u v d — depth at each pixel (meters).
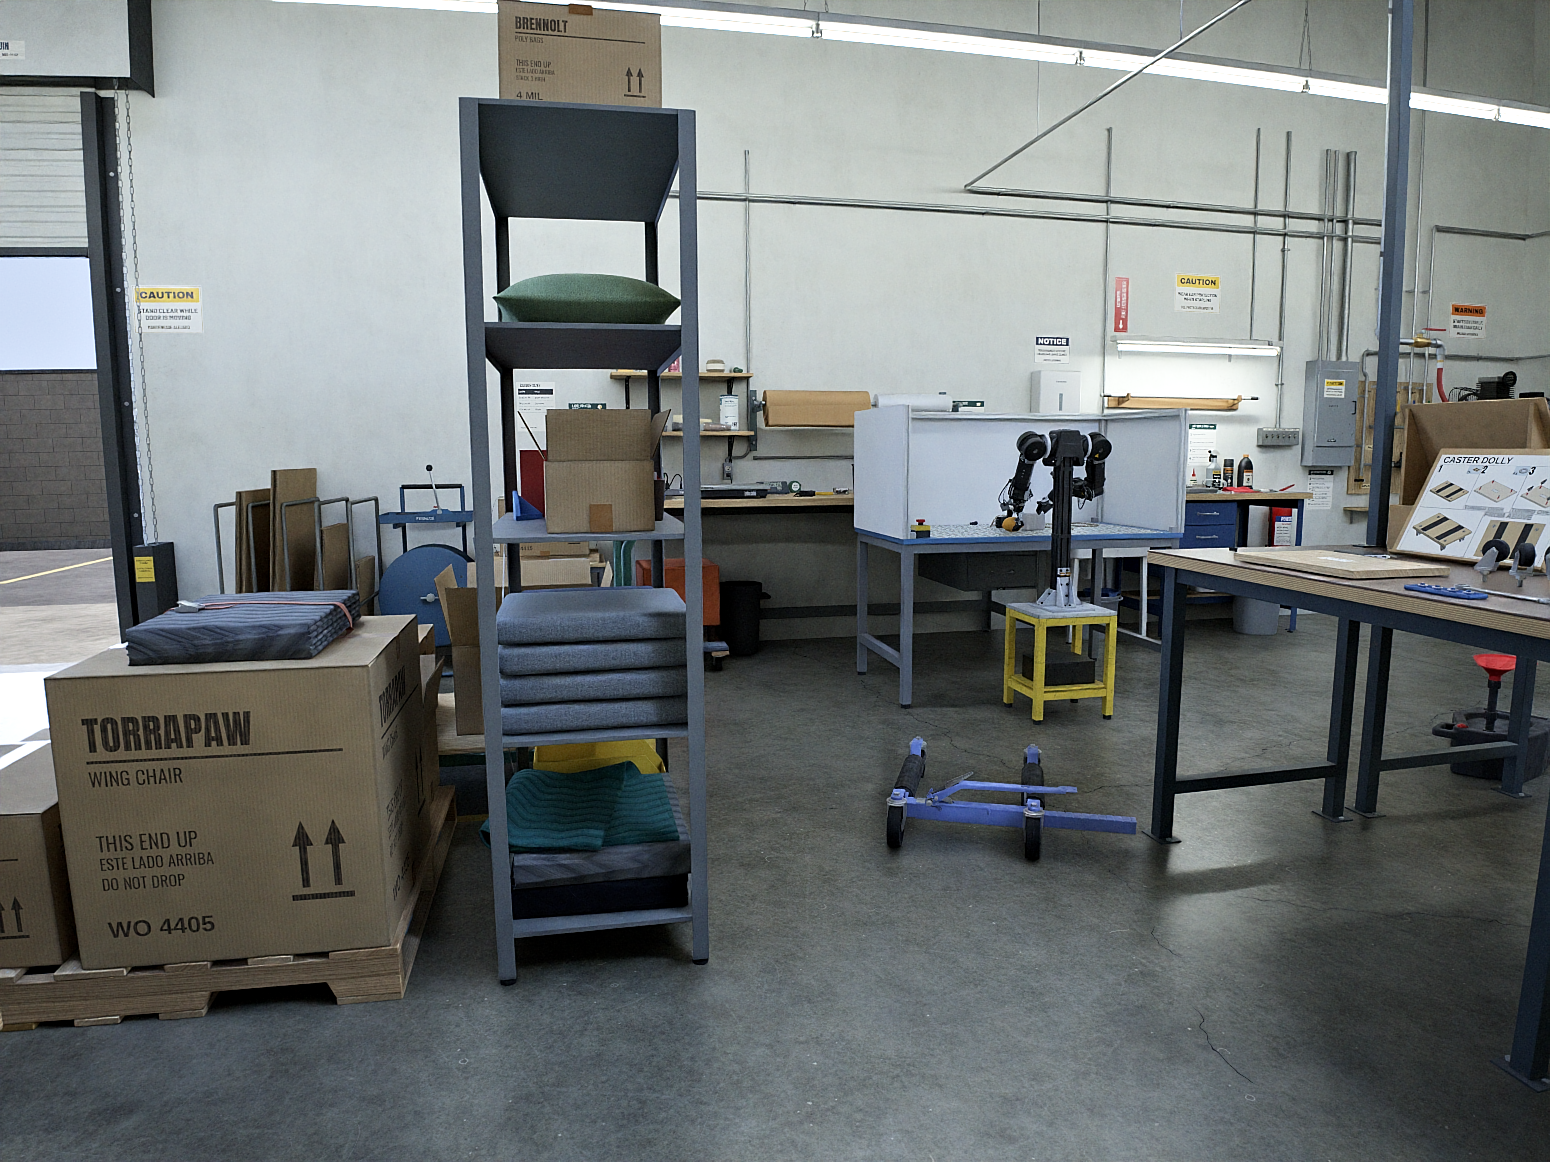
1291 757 3.497
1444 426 2.597
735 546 5.715
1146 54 4.152
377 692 1.926
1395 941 2.145
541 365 2.624
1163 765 2.732
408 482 5.272
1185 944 2.165
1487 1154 1.456
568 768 2.610
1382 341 2.718
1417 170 6.389
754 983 2.030
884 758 3.551
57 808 1.854
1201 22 5.906
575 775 2.480
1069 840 2.774
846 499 4.973
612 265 5.350
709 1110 1.624
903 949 2.168
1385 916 2.266
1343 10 6.110
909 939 2.213
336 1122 1.579
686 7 3.719
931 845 2.752
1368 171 6.305
